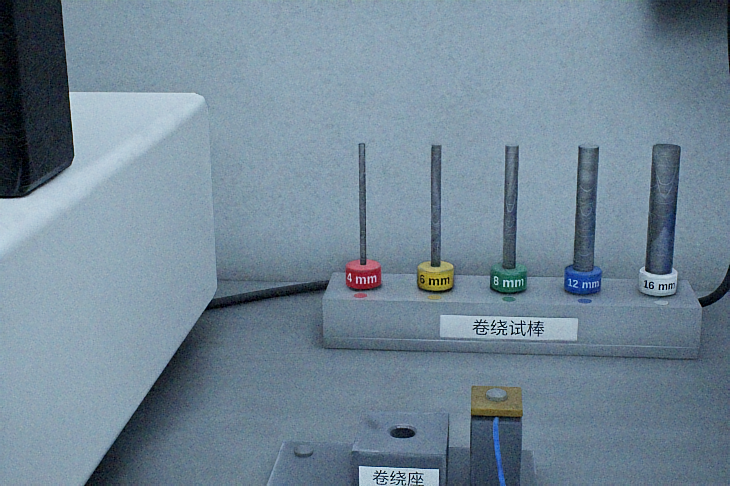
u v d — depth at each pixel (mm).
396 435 509
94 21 781
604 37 749
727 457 548
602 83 758
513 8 750
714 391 620
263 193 804
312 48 771
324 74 775
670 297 671
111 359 509
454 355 673
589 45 751
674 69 750
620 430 577
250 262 821
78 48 788
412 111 776
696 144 763
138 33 781
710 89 752
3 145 431
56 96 464
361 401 613
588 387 627
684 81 752
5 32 419
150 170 563
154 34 780
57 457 445
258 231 813
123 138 549
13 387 402
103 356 498
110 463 549
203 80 785
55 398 442
